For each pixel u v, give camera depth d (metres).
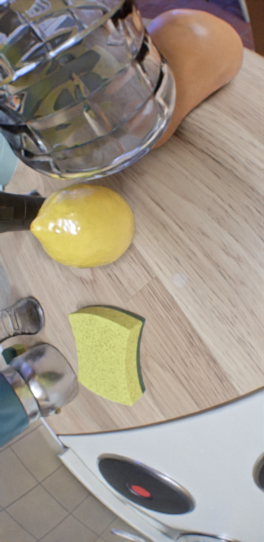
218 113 0.109
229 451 0.145
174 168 0.137
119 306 0.187
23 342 0.318
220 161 0.118
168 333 0.165
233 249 0.127
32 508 0.207
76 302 0.219
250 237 0.119
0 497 0.189
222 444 0.149
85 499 0.278
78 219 0.104
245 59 0.081
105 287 0.192
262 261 0.117
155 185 0.148
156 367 0.177
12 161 0.240
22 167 0.242
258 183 0.108
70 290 0.221
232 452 0.144
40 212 0.109
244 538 0.136
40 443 0.320
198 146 0.124
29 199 0.148
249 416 0.132
